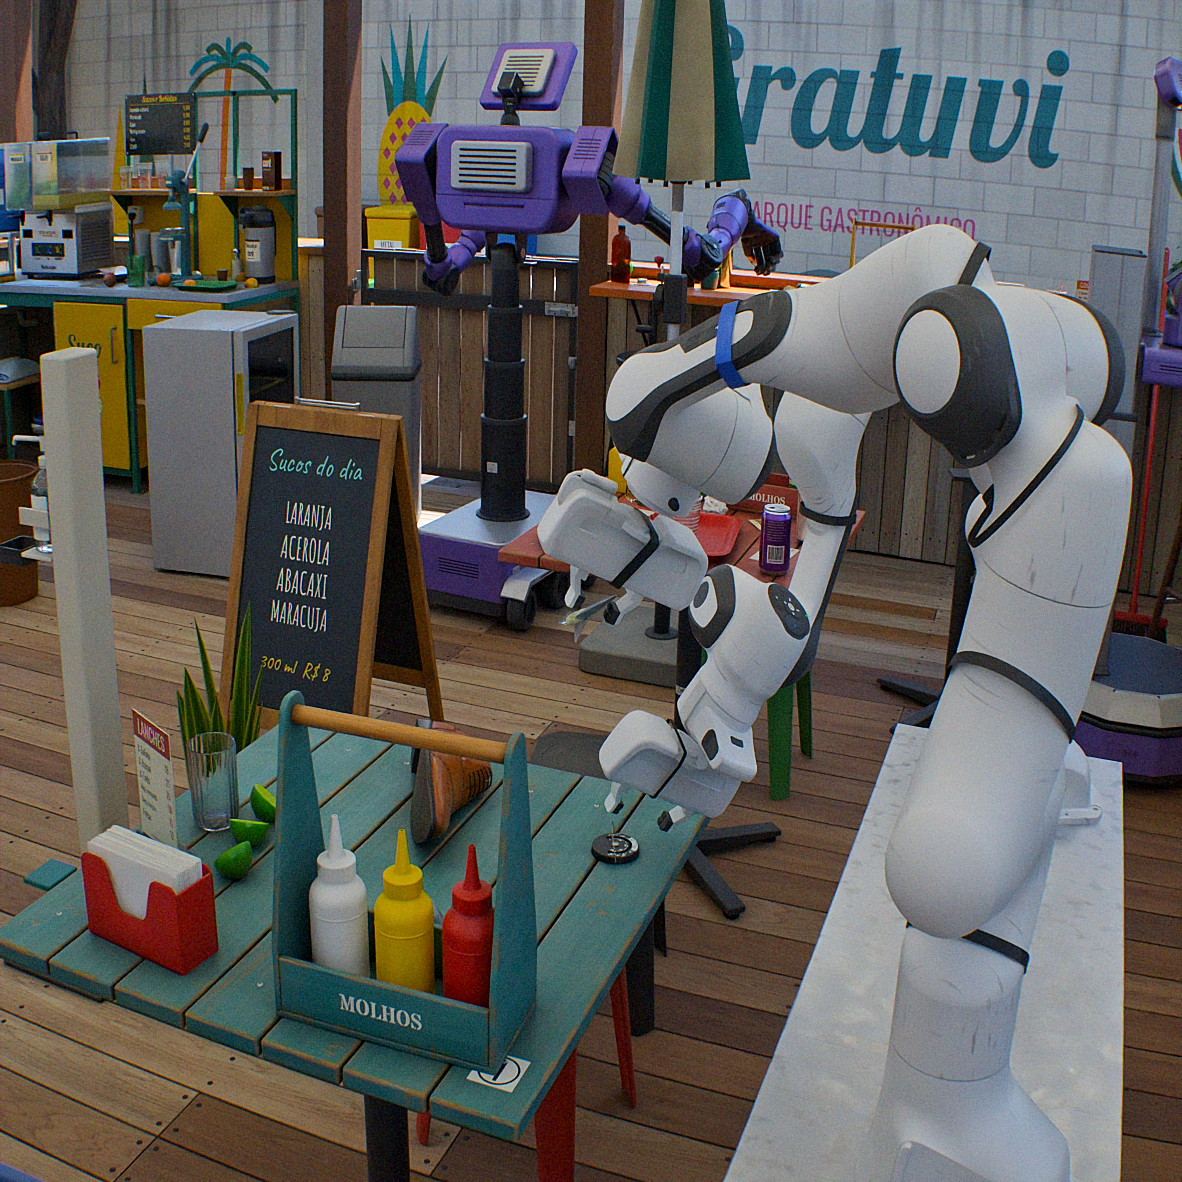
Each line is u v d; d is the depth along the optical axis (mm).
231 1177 2229
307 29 11620
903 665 4549
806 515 1702
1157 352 3520
